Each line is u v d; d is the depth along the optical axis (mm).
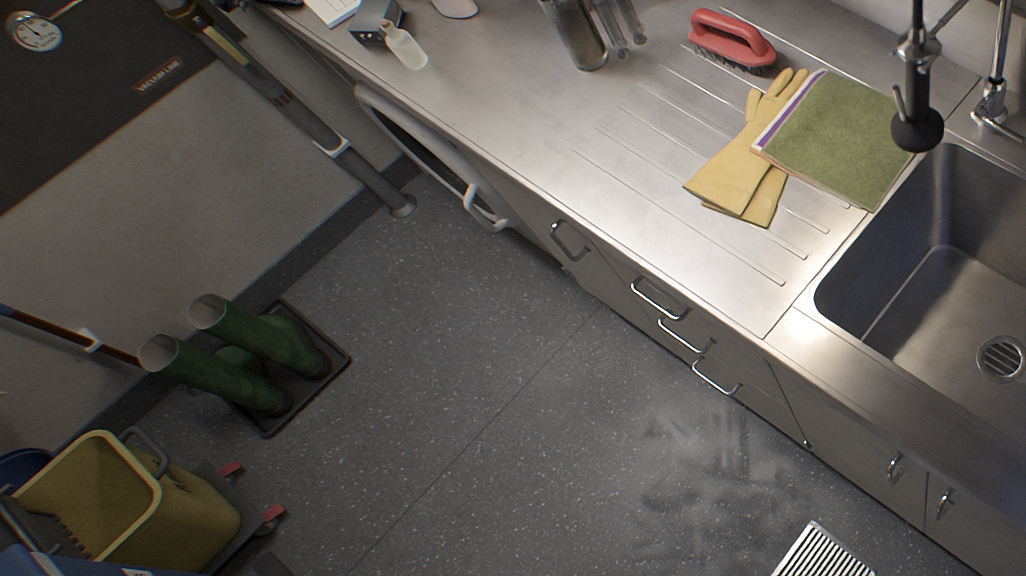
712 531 1854
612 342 2083
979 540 1357
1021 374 1366
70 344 1812
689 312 1265
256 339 1845
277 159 1985
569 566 1832
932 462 994
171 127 1753
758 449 1938
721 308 1111
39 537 1525
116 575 1456
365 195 2237
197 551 1735
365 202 2249
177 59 1691
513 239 2239
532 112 1284
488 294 2162
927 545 1821
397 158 2262
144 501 1798
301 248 2158
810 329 1091
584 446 1959
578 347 2080
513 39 1359
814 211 1177
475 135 1268
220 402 2051
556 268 2190
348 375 2071
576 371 2050
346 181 2174
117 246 1787
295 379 2068
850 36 1330
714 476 1912
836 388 1051
